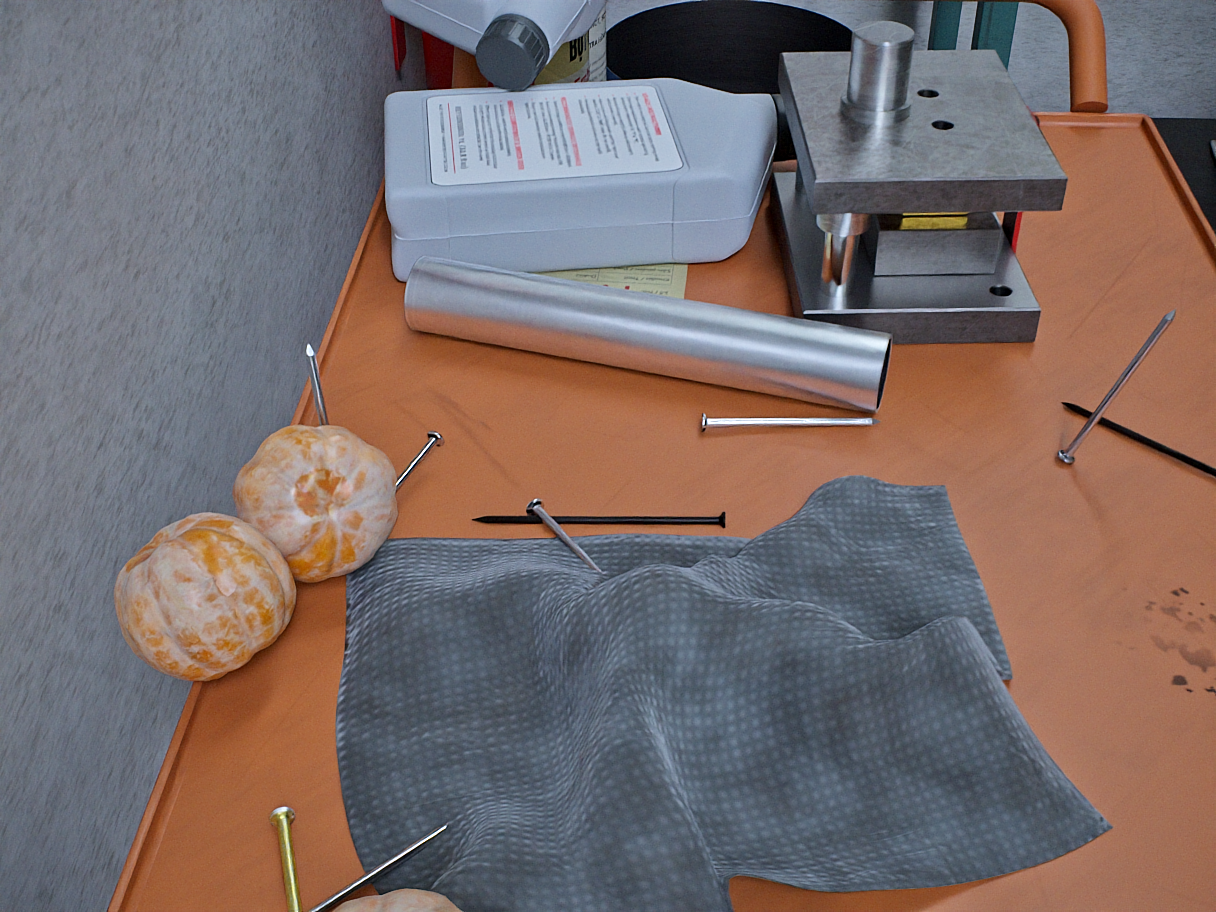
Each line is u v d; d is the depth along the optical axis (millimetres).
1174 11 2255
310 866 524
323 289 1069
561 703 568
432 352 783
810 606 560
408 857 523
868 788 536
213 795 549
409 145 841
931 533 663
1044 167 734
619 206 820
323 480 597
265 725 576
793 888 515
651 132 855
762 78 2257
